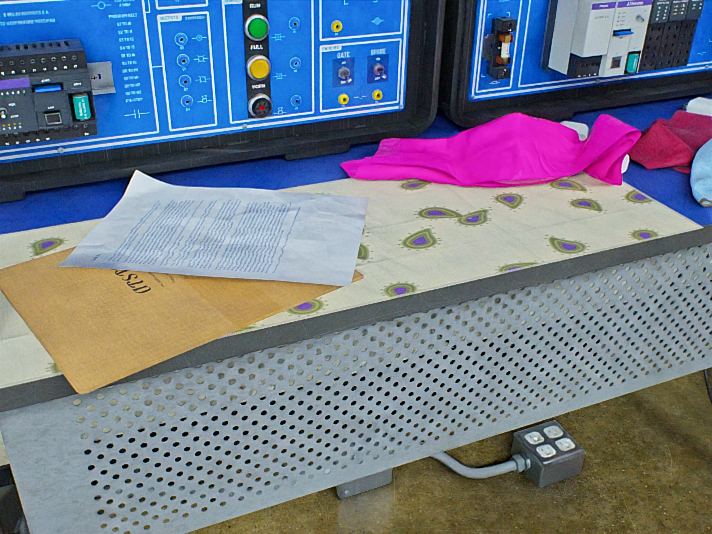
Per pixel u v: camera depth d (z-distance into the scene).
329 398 0.921
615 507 1.465
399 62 0.987
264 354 0.847
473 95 1.057
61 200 0.863
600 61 1.023
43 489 0.813
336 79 0.963
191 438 0.863
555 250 0.784
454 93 1.023
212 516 0.936
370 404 0.955
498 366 1.020
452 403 1.018
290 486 0.967
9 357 0.614
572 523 1.429
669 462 1.570
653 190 0.917
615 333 1.089
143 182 0.889
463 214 0.850
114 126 0.878
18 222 0.815
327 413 0.931
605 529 1.419
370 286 0.717
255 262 0.742
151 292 0.693
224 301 0.682
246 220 0.817
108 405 0.795
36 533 0.838
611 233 0.818
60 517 0.841
